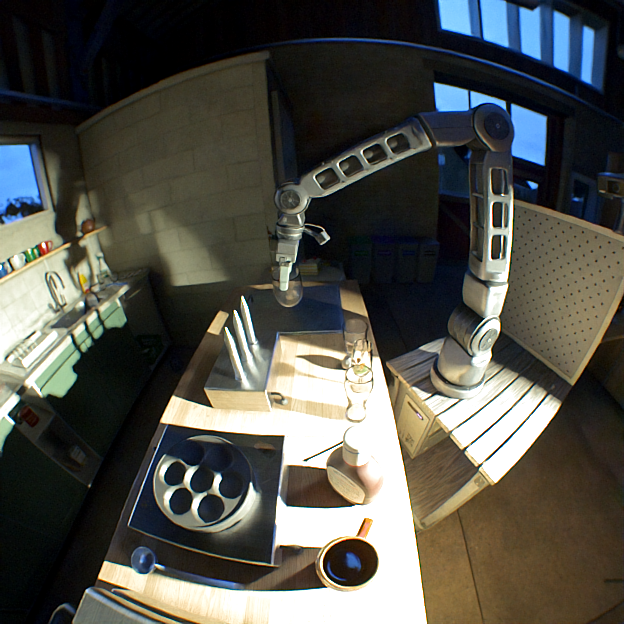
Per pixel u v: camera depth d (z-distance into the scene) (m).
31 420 0.726
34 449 0.635
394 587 0.239
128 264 1.909
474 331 0.574
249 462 0.432
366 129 2.549
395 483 0.431
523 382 0.666
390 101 2.297
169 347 2.342
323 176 0.490
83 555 0.605
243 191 1.621
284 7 1.546
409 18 1.539
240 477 0.383
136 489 0.401
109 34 0.982
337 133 2.603
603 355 1.276
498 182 0.402
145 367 1.824
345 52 1.936
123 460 1.247
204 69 1.057
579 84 1.437
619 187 0.272
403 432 0.900
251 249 1.857
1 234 0.747
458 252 3.701
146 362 1.847
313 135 2.629
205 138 1.387
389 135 0.406
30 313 1.035
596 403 1.142
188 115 1.273
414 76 2.042
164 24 1.402
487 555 0.652
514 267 0.791
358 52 1.923
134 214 1.664
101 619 0.103
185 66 1.908
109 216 1.650
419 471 1.065
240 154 1.472
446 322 2.458
